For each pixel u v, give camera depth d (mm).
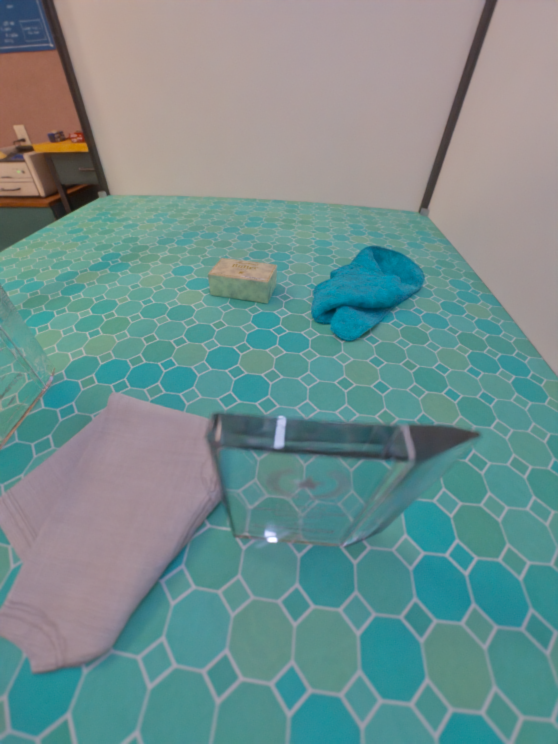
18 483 244
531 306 419
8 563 208
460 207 646
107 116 780
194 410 319
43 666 166
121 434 283
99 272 542
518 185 460
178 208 821
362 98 688
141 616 190
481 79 579
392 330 427
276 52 649
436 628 186
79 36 663
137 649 177
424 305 478
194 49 661
